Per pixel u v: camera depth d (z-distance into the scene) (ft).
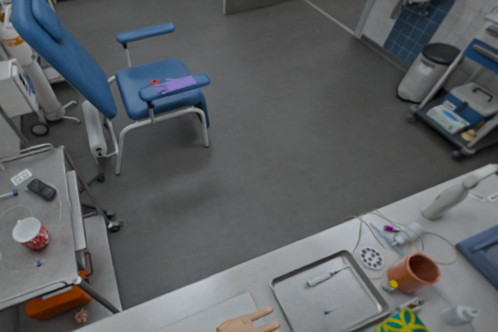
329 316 2.488
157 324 2.505
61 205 3.468
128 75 6.863
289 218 6.285
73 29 11.811
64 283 2.851
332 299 2.568
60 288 2.903
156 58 10.284
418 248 2.822
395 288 2.596
